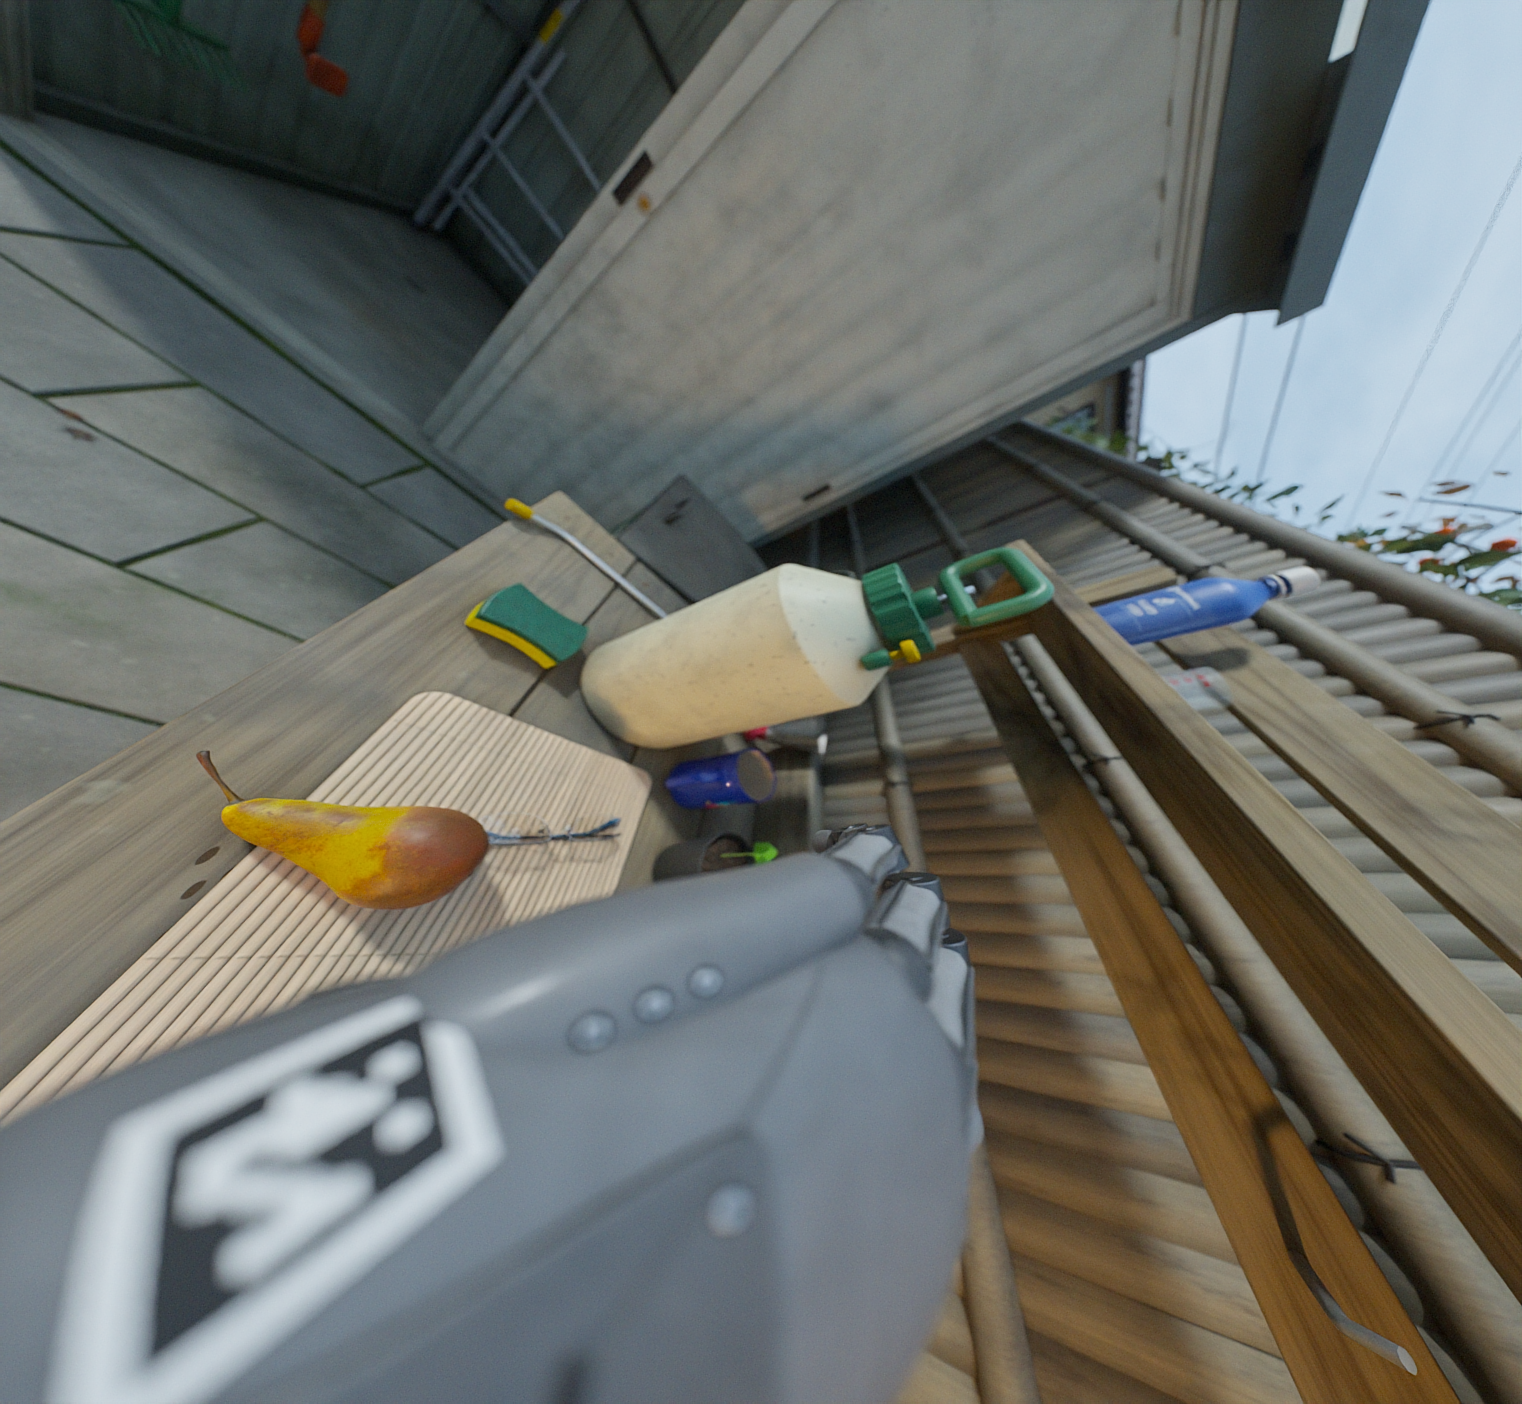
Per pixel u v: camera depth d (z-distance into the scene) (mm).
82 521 677
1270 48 621
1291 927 228
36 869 157
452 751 287
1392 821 279
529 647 360
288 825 191
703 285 902
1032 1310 325
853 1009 53
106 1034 154
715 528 899
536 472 1313
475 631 338
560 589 433
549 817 327
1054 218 785
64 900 159
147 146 947
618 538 603
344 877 191
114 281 817
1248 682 382
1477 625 468
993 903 533
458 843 215
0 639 582
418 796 261
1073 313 899
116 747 626
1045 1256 340
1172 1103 242
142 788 182
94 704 625
